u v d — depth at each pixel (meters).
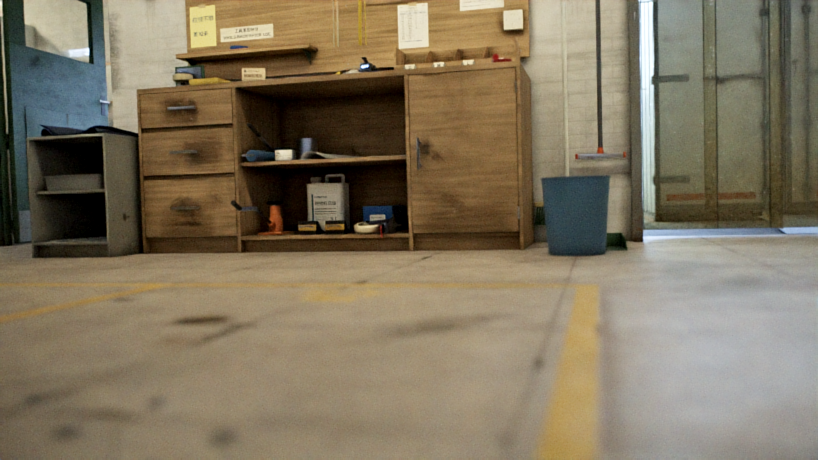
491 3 3.502
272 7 3.783
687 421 0.721
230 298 1.762
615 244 3.090
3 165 4.671
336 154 3.763
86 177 3.374
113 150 3.363
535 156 3.524
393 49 3.634
